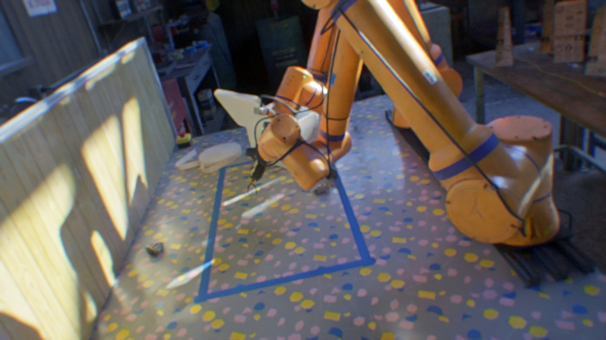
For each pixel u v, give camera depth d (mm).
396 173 1677
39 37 2665
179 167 2120
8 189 1007
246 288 1256
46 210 1136
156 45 4932
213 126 4380
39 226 1092
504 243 1151
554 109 1737
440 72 1664
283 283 1244
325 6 973
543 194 1096
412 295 1104
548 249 1149
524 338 927
